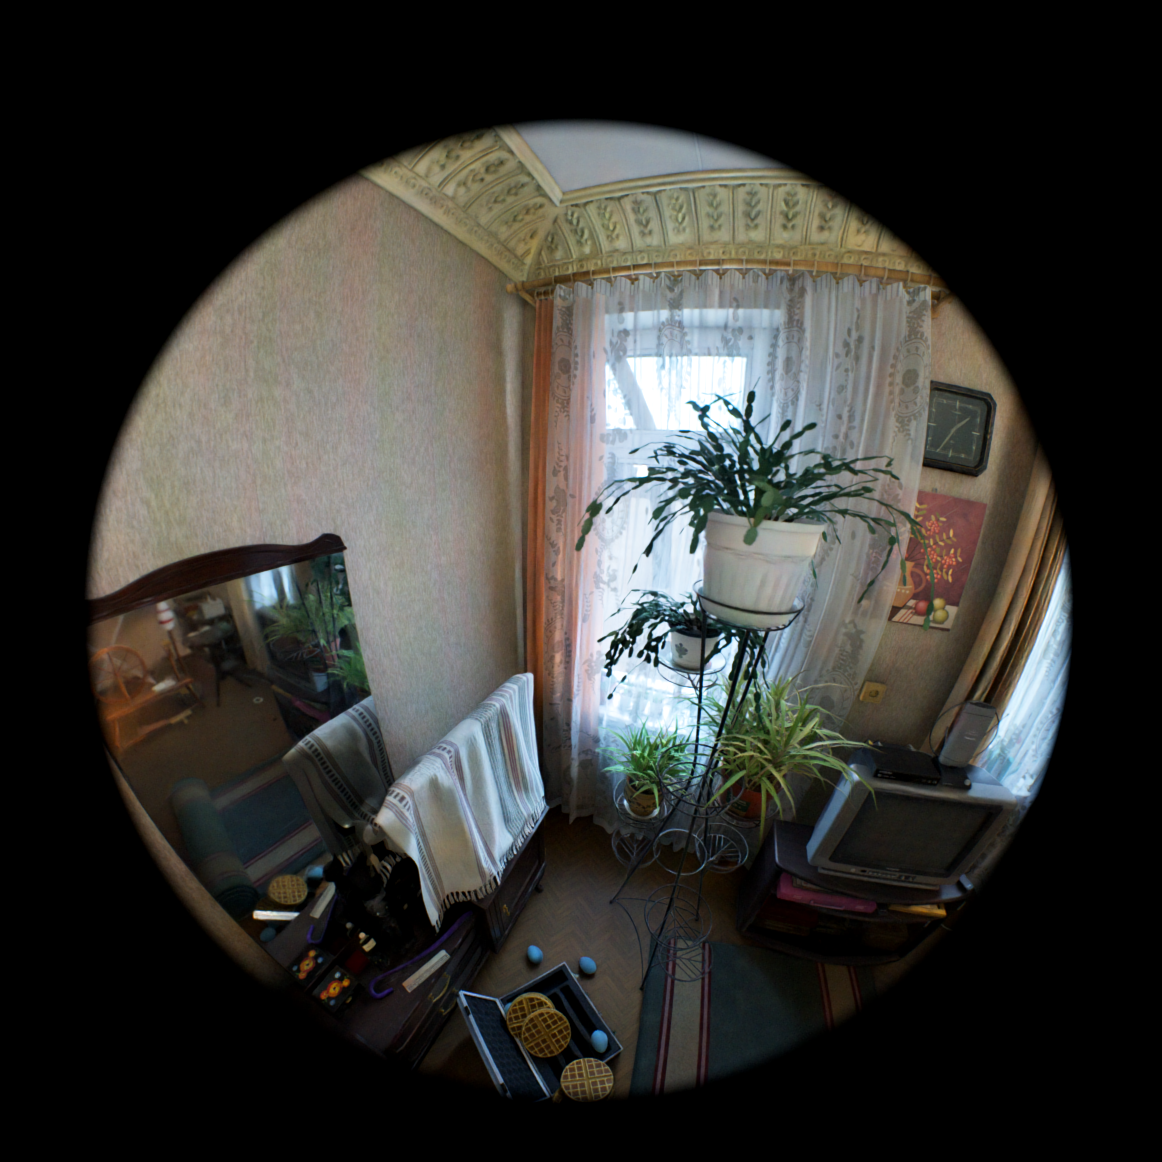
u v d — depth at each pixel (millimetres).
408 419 918
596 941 1353
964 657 1069
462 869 943
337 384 702
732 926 1390
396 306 776
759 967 1193
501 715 1081
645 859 1751
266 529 635
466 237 883
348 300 655
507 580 1567
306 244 518
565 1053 924
